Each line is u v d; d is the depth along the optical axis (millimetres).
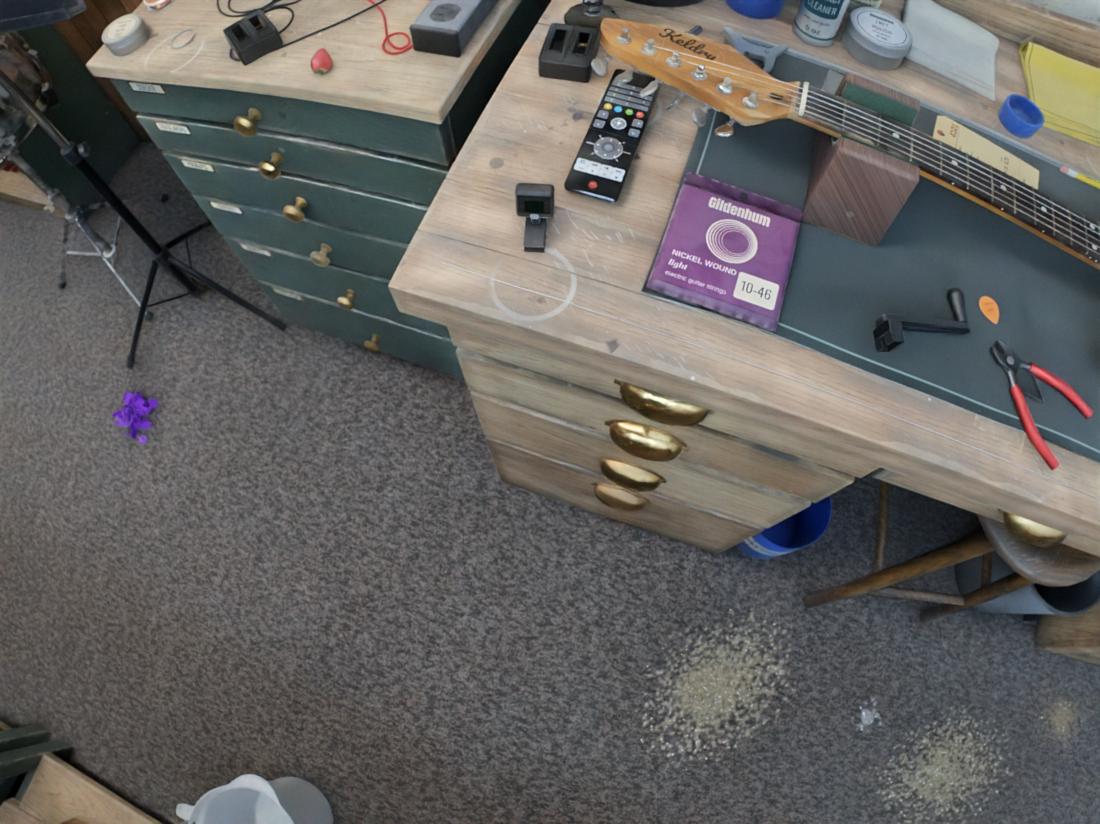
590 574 1334
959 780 1167
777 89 506
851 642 1282
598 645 1287
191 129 770
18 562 1310
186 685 1236
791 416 501
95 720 1194
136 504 1369
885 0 687
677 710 1242
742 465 735
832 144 500
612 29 518
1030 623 1269
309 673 1257
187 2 689
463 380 1474
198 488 1385
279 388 1467
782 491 772
